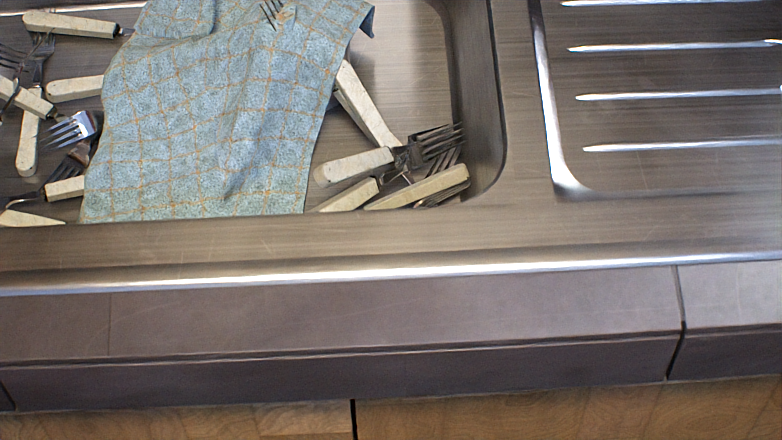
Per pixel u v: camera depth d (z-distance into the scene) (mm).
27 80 1215
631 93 969
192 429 1033
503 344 872
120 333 865
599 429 1078
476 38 1072
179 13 1217
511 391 1007
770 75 982
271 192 1142
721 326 867
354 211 913
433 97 1202
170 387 895
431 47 1233
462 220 908
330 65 1098
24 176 1157
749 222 907
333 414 1021
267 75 1101
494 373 902
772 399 1050
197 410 1003
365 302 877
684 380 1011
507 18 1002
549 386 926
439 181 1095
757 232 902
